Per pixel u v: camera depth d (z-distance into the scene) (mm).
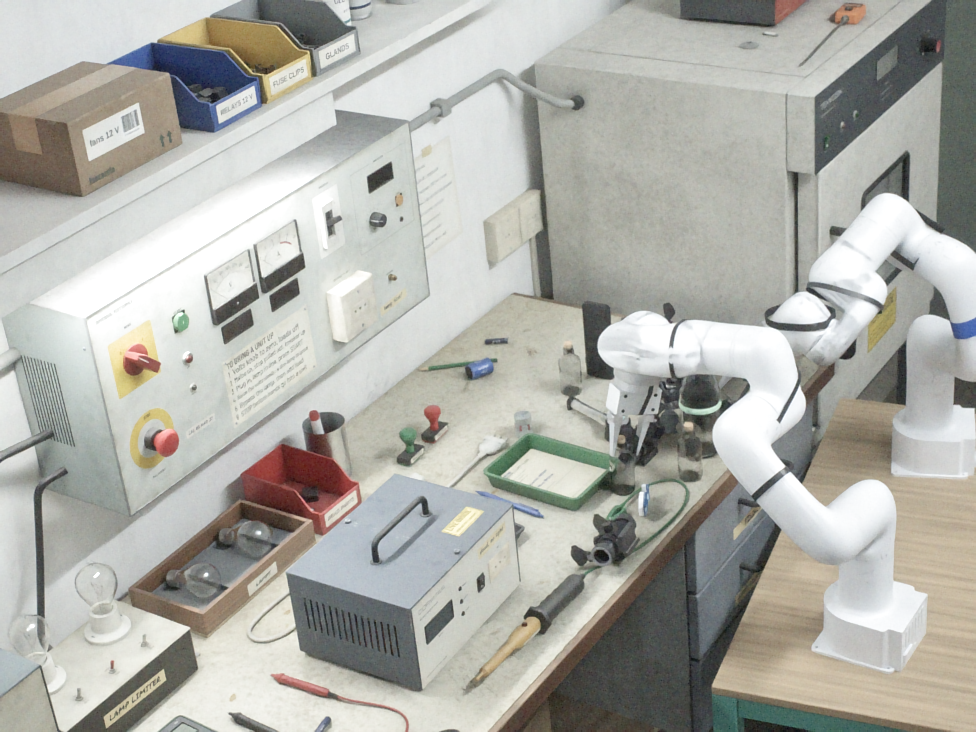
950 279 2754
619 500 2797
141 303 2359
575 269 3492
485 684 2427
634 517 2751
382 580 2409
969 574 2786
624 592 2586
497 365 3228
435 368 3232
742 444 2486
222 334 2513
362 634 2424
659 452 2912
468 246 3337
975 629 2665
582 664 3074
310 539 2755
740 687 2599
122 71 2289
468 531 2494
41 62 2350
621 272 3430
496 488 2862
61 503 2554
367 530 2521
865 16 3356
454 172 3245
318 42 2606
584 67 3256
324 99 2517
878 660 2594
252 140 2403
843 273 2751
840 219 3234
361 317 2742
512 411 3076
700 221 3268
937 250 2768
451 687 2428
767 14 3332
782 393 2541
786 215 3159
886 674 2593
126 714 2402
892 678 2584
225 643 2565
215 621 2588
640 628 2950
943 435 3014
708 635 2916
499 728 2344
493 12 3245
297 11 2602
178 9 2549
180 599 2644
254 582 2651
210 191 2352
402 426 3066
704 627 2894
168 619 2613
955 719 2493
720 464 2862
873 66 3215
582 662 3072
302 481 2920
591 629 2517
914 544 2870
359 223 2738
